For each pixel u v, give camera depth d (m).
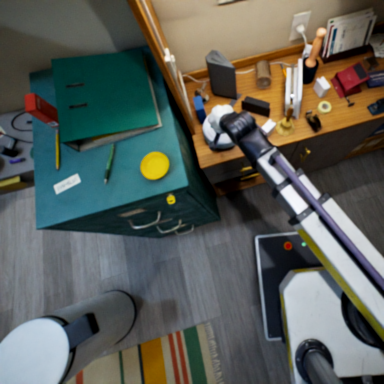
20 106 0.989
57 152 0.742
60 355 0.961
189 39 0.914
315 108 1.052
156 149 0.743
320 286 0.593
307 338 0.561
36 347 0.970
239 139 0.582
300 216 0.490
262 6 0.872
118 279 1.596
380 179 1.744
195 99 0.949
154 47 0.571
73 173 0.727
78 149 0.745
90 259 1.639
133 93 0.765
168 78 0.678
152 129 0.761
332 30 1.007
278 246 1.388
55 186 0.716
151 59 0.848
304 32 1.035
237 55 1.062
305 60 1.016
